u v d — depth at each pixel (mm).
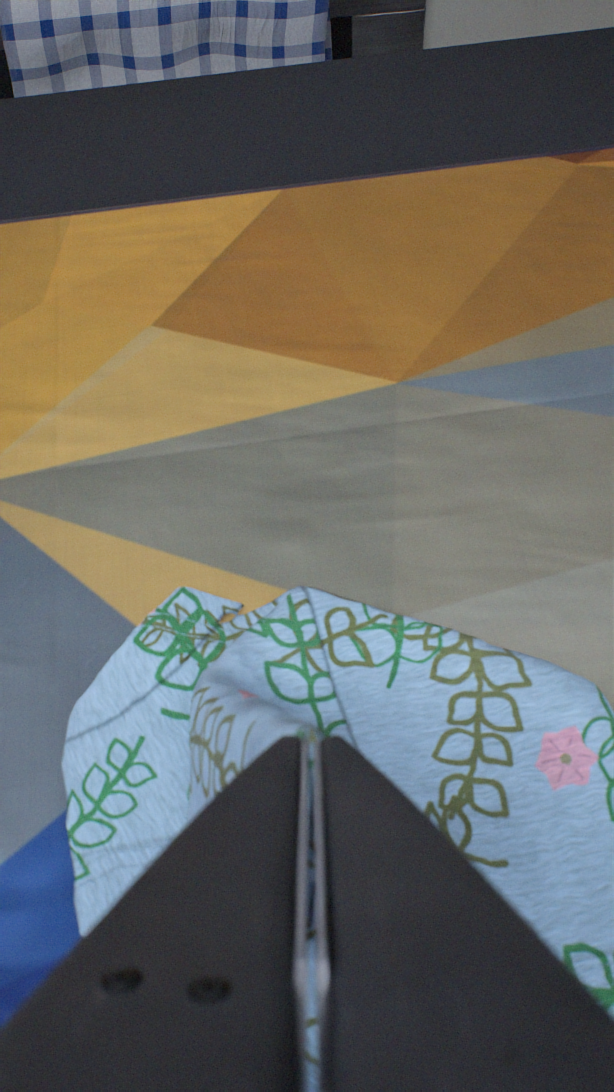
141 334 470
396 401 436
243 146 563
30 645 369
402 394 439
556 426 423
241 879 125
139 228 520
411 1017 97
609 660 355
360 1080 90
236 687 318
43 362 461
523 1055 91
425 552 387
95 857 317
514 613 368
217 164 553
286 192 533
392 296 478
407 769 324
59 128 583
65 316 480
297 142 563
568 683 335
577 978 106
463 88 590
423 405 434
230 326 471
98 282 495
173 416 437
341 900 122
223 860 130
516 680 338
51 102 600
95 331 473
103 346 466
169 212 527
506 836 311
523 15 932
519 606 370
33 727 349
